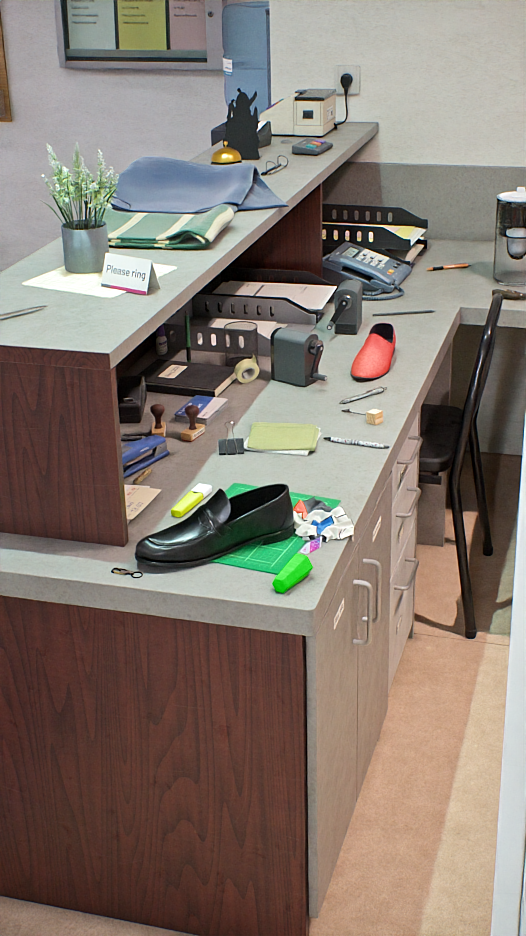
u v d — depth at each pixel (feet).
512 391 13.998
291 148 12.020
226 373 9.687
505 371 13.927
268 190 10.260
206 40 17.118
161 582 6.954
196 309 11.187
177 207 9.737
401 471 9.403
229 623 6.831
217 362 10.150
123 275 7.869
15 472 7.334
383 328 10.296
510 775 2.156
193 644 6.956
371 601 7.675
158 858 7.685
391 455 8.531
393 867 8.359
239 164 10.233
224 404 9.216
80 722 7.415
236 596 6.797
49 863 7.964
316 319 10.985
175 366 9.854
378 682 8.925
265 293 11.447
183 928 7.867
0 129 18.699
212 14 16.941
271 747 7.096
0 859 8.072
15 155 18.801
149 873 7.757
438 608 11.314
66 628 7.159
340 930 7.869
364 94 13.136
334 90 13.154
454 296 11.602
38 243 19.285
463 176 13.129
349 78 12.996
